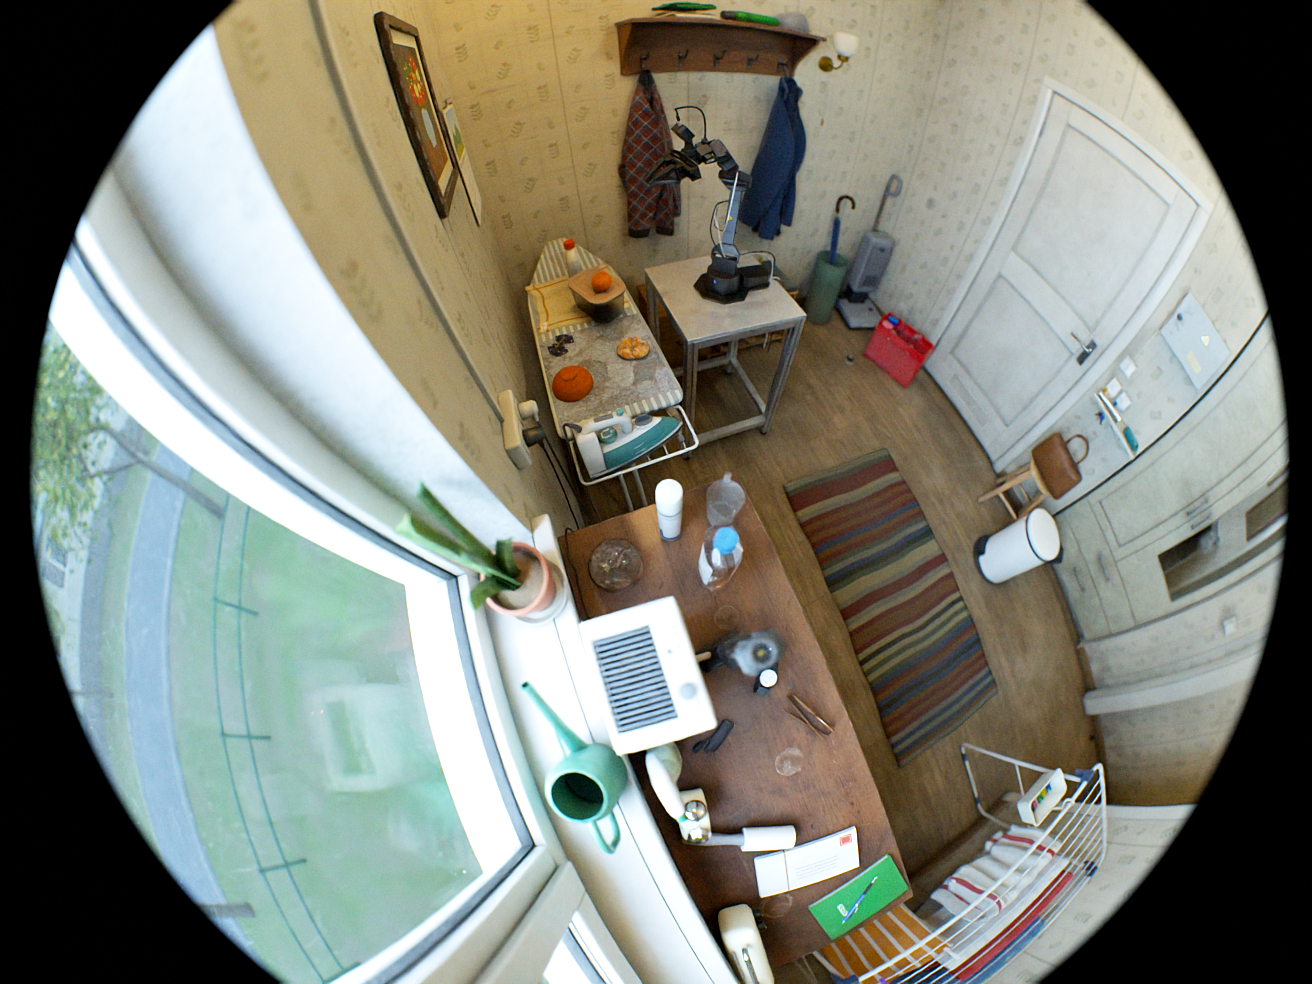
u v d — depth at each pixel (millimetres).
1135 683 678
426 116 464
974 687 1256
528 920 211
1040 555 1140
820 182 1632
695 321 1261
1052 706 1088
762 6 729
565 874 336
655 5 701
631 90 1028
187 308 113
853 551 1648
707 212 1667
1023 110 634
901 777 1122
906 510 1722
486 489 509
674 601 498
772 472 1866
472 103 863
